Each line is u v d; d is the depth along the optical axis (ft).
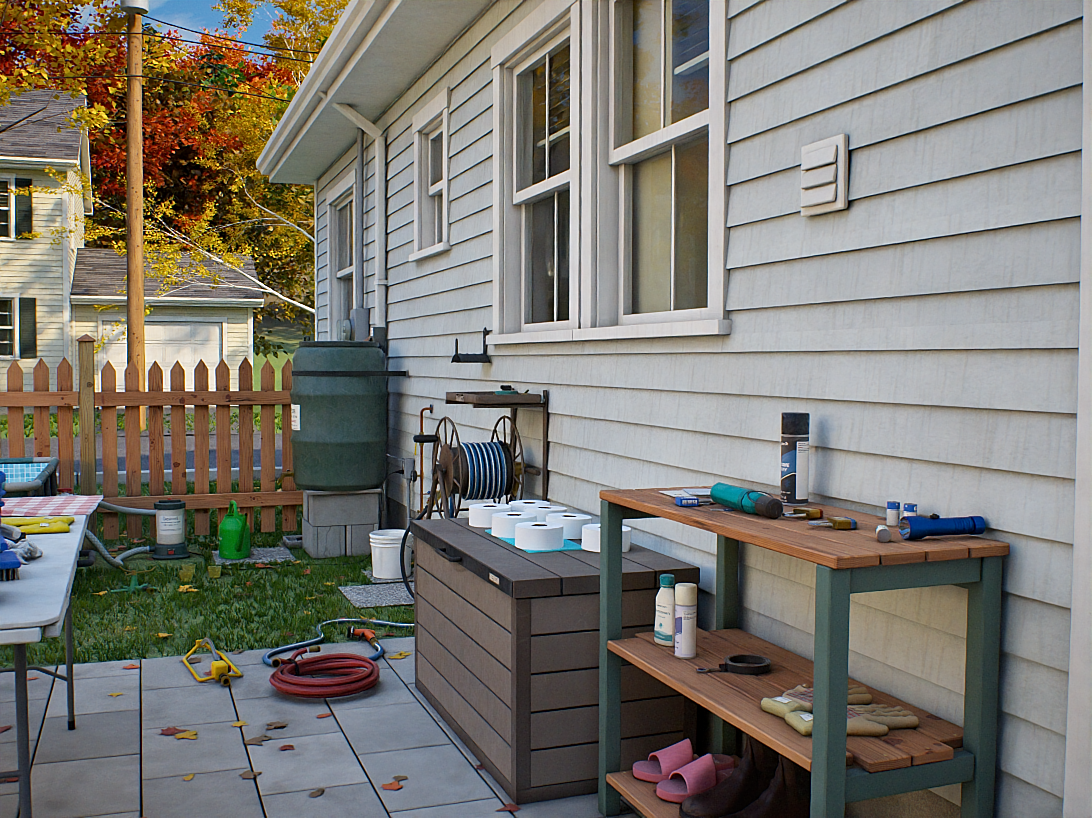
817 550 6.299
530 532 10.757
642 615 9.787
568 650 9.546
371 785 9.884
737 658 8.397
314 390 21.005
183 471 22.640
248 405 23.051
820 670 6.219
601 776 9.233
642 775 8.956
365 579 18.963
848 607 6.183
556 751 9.549
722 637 9.208
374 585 18.651
